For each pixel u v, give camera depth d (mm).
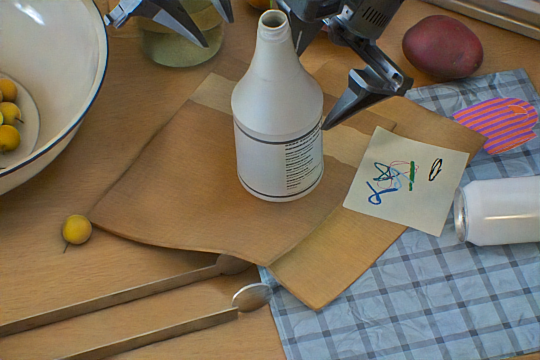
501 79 1559
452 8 1629
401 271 1381
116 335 1330
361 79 1273
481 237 1365
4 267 1382
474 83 1554
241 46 1592
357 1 1281
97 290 1364
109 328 1335
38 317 1325
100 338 1327
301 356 1314
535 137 1502
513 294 1365
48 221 1420
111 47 1588
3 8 1552
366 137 1489
